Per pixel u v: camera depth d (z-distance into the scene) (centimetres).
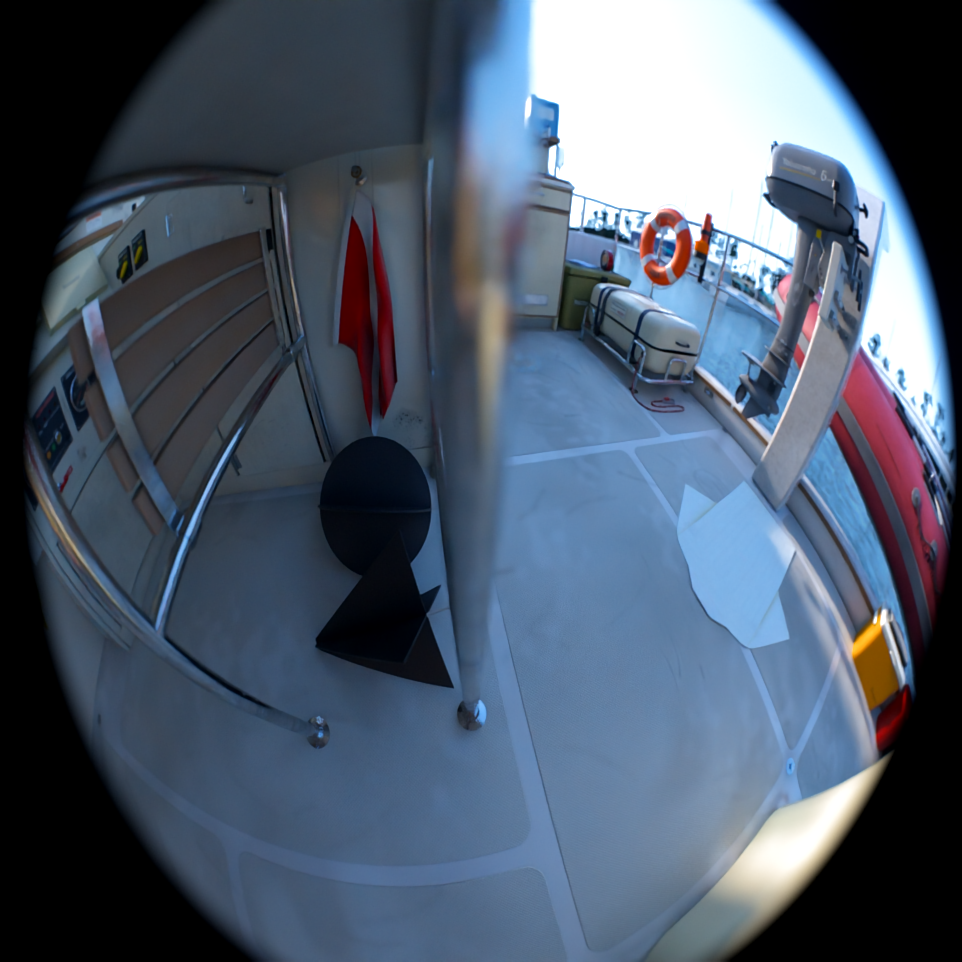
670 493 88.7
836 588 49.5
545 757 39.4
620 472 94.8
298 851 18.7
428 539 72.4
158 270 11.9
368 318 58.2
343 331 56.5
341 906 13.4
